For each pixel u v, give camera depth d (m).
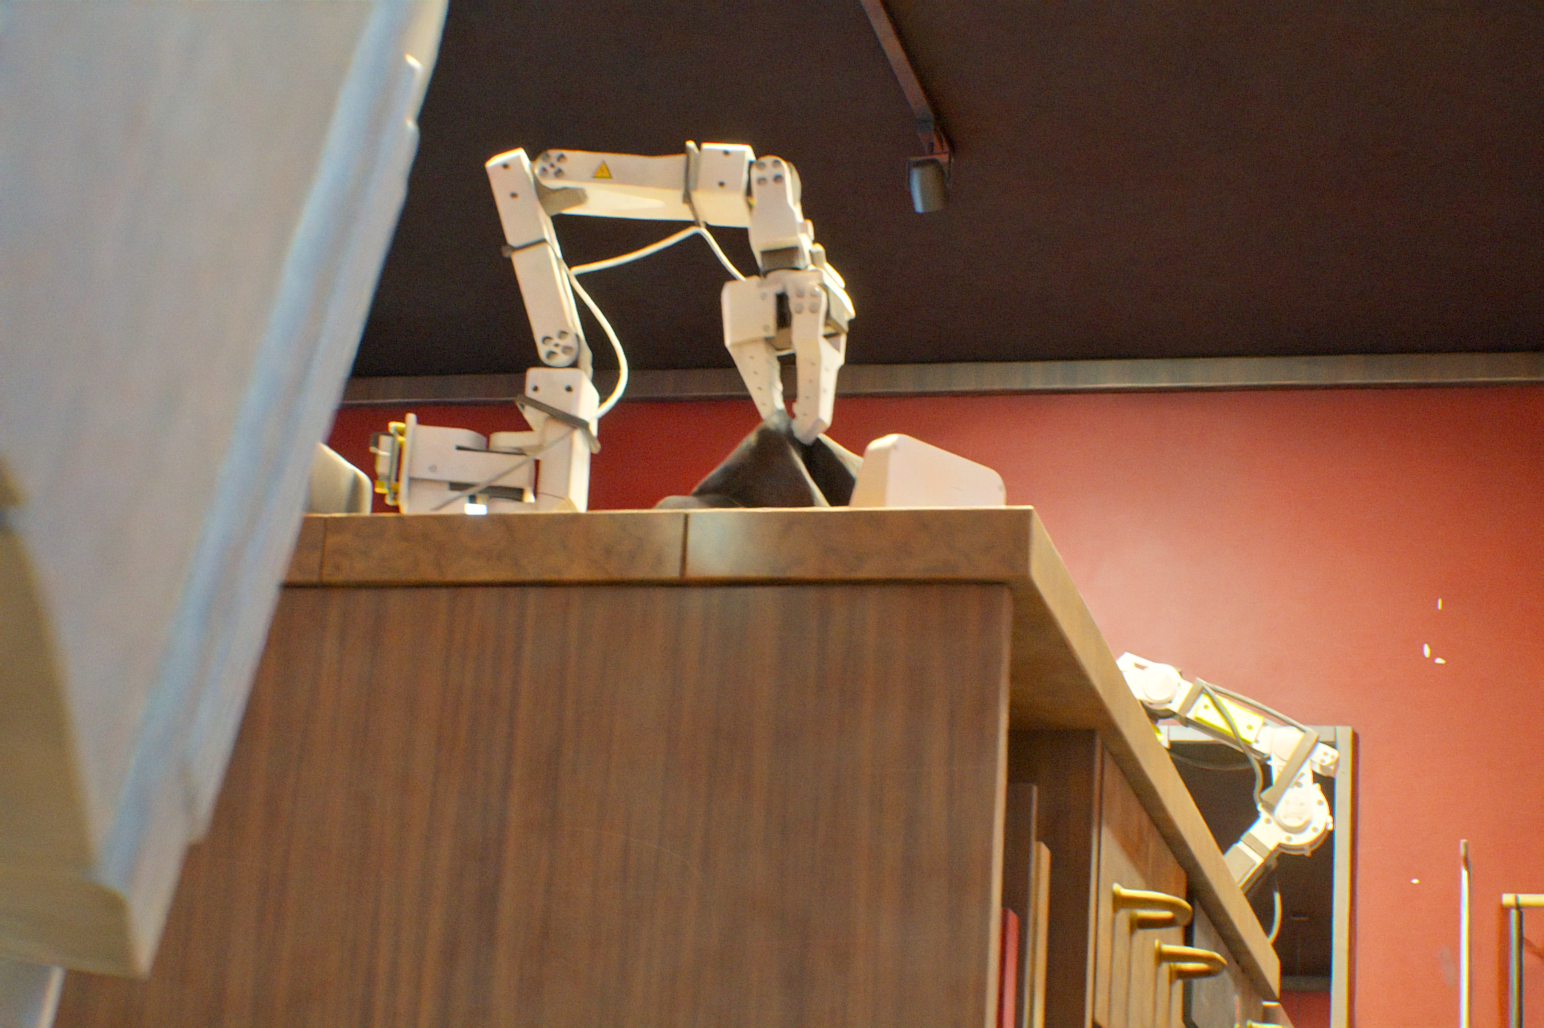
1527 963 6.313
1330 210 5.971
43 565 0.425
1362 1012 6.367
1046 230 6.169
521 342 7.012
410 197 6.210
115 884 0.518
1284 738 3.867
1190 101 5.532
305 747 1.724
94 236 0.409
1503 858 6.386
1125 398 6.875
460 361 7.165
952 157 5.798
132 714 0.502
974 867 1.612
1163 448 6.820
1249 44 5.291
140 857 0.524
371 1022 1.668
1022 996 1.821
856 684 1.657
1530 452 6.616
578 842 1.669
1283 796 3.850
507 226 1.859
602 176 1.859
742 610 1.684
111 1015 1.707
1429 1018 6.330
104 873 0.517
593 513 1.711
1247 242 6.158
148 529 0.478
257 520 0.560
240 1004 1.690
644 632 1.694
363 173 0.574
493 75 5.616
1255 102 5.517
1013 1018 1.818
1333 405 6.754
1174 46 5.319
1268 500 6.728
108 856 0.518
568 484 1.811
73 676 0.453
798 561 1.674
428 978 1.668
